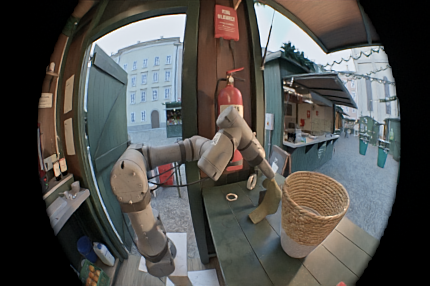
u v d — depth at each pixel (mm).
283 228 265
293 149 1840
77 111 348
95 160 558
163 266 177
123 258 591
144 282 467
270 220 423
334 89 1262
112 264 390
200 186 773
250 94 771
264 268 224
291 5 505
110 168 825
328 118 3088
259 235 360
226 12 572
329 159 2933
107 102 785
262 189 668
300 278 141
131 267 551
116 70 853
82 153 417
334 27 413
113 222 640
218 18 571
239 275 217
